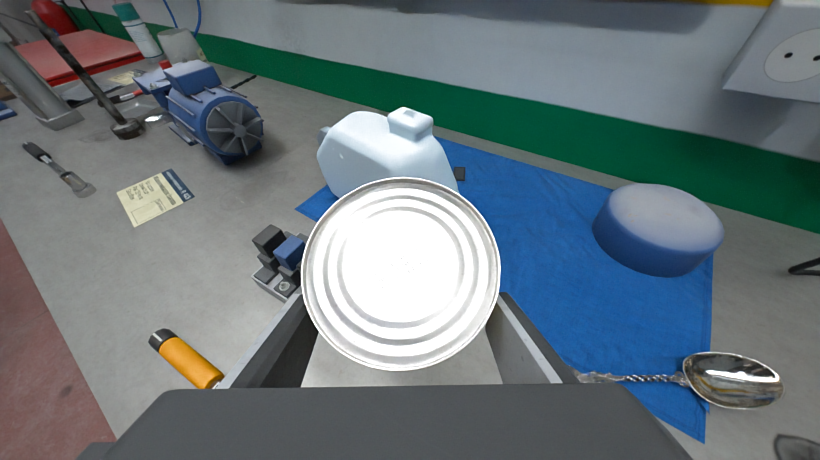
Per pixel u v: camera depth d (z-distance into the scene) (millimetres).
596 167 534
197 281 426
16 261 1716
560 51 455
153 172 631
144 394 325
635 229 365
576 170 541
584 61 445
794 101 350
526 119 554
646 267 375
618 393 56
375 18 607
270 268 380
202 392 56
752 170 411
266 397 55
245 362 79
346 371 327
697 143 428
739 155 409
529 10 446
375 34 631
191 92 541
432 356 99
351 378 322
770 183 408
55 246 495
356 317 105
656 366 309
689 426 273
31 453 1058
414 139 353
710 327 333
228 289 413
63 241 502
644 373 306
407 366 98
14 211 569
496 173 549
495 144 617
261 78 977
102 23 1587
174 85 550
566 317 352
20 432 1106
